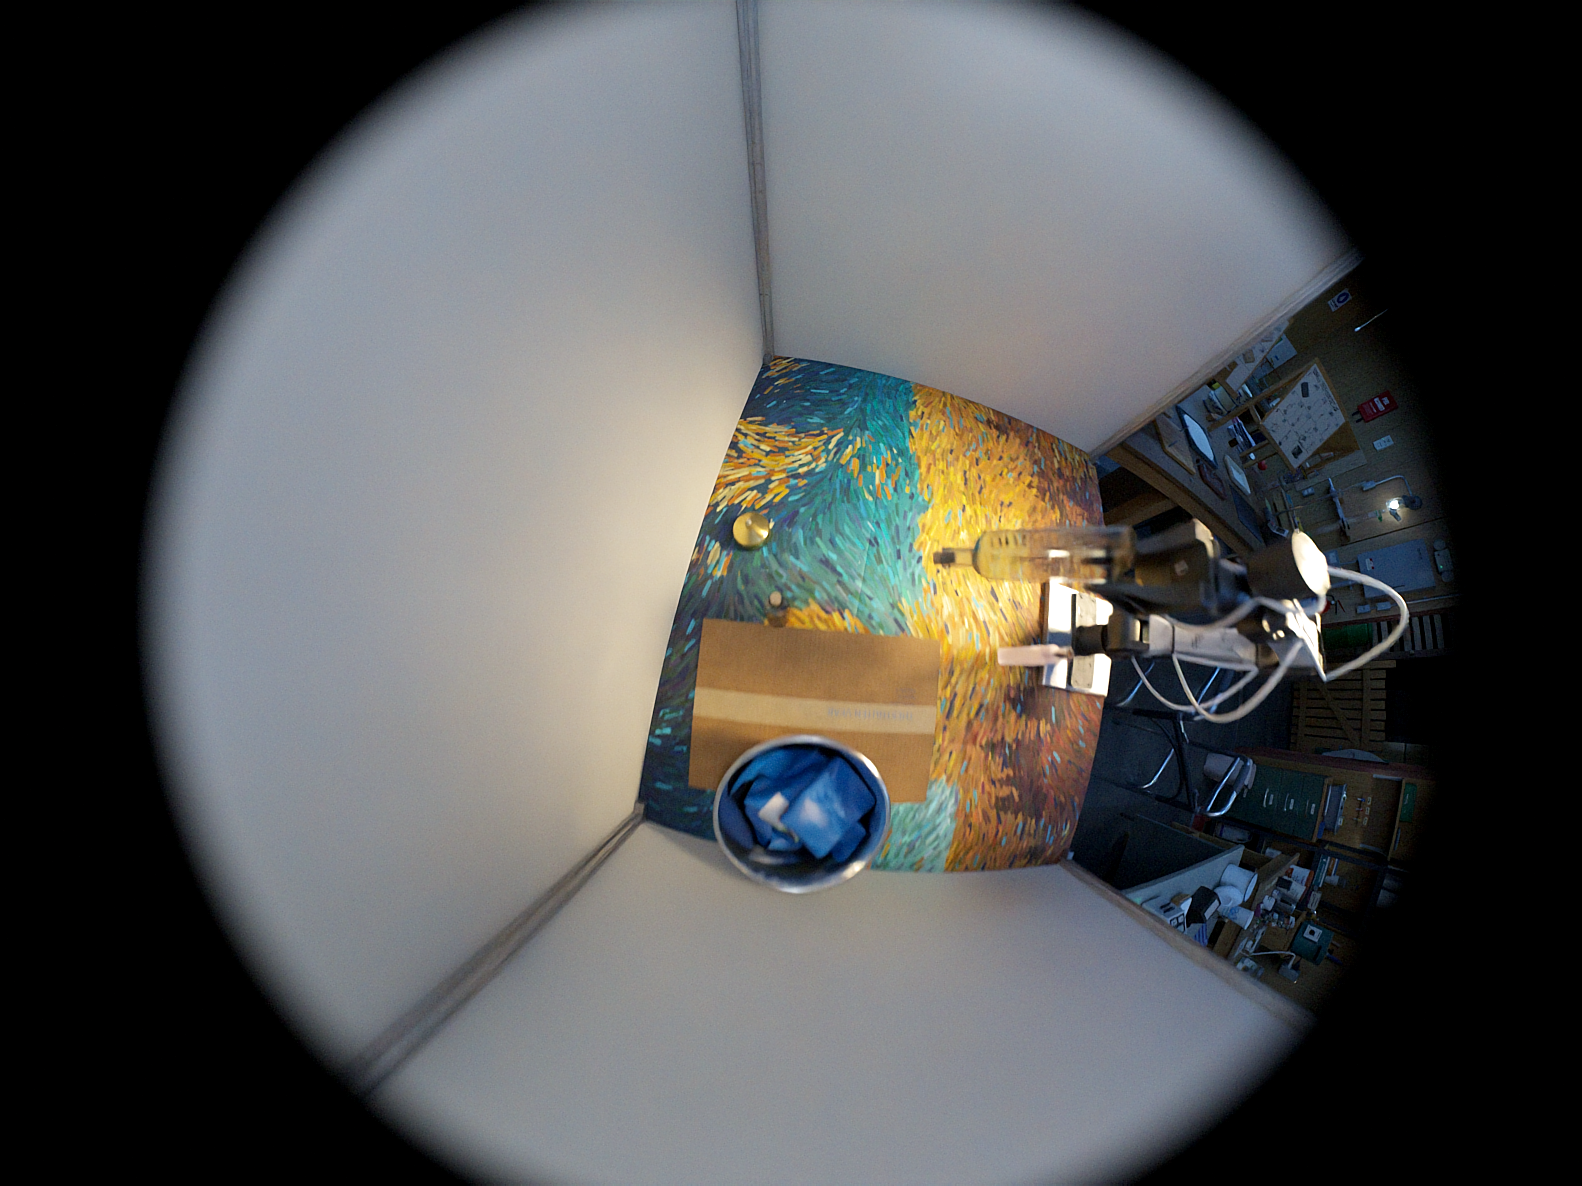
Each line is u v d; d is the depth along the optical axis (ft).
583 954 0.533
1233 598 0.455
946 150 0.462
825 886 1.096
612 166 0.265
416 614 0.332
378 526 0.237
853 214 0.869
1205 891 1.209
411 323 0.165
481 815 0.471
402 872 0.229
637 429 0.885
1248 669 0.633
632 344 0.691
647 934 0.714
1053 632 1.580
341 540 0.180
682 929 0.788
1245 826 2.429
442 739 0.390
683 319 0.866
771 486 1.748
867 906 1.097
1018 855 1.404
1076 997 0.424
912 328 1.483
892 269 1.133
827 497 1.741
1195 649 0.872
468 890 0.375
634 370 0.753
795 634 1.601
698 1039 0.383
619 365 0.682
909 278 1.161
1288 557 0.265
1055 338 1.164
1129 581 0.844
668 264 0.643
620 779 1.239
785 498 1.737
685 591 1.644
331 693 0.174
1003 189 0.542
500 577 0.525
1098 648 1.376
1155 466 1.691
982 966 0.690
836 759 1.359
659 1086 0.224
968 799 1.475
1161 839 2.695
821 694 1.555
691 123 0.304
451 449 0.331
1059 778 1.484
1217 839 2.408
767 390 1.874
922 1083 0.274
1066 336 1.116
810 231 0.997
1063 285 0.851
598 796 1.049
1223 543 4.840
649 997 0.474
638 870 1.032
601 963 0.529
